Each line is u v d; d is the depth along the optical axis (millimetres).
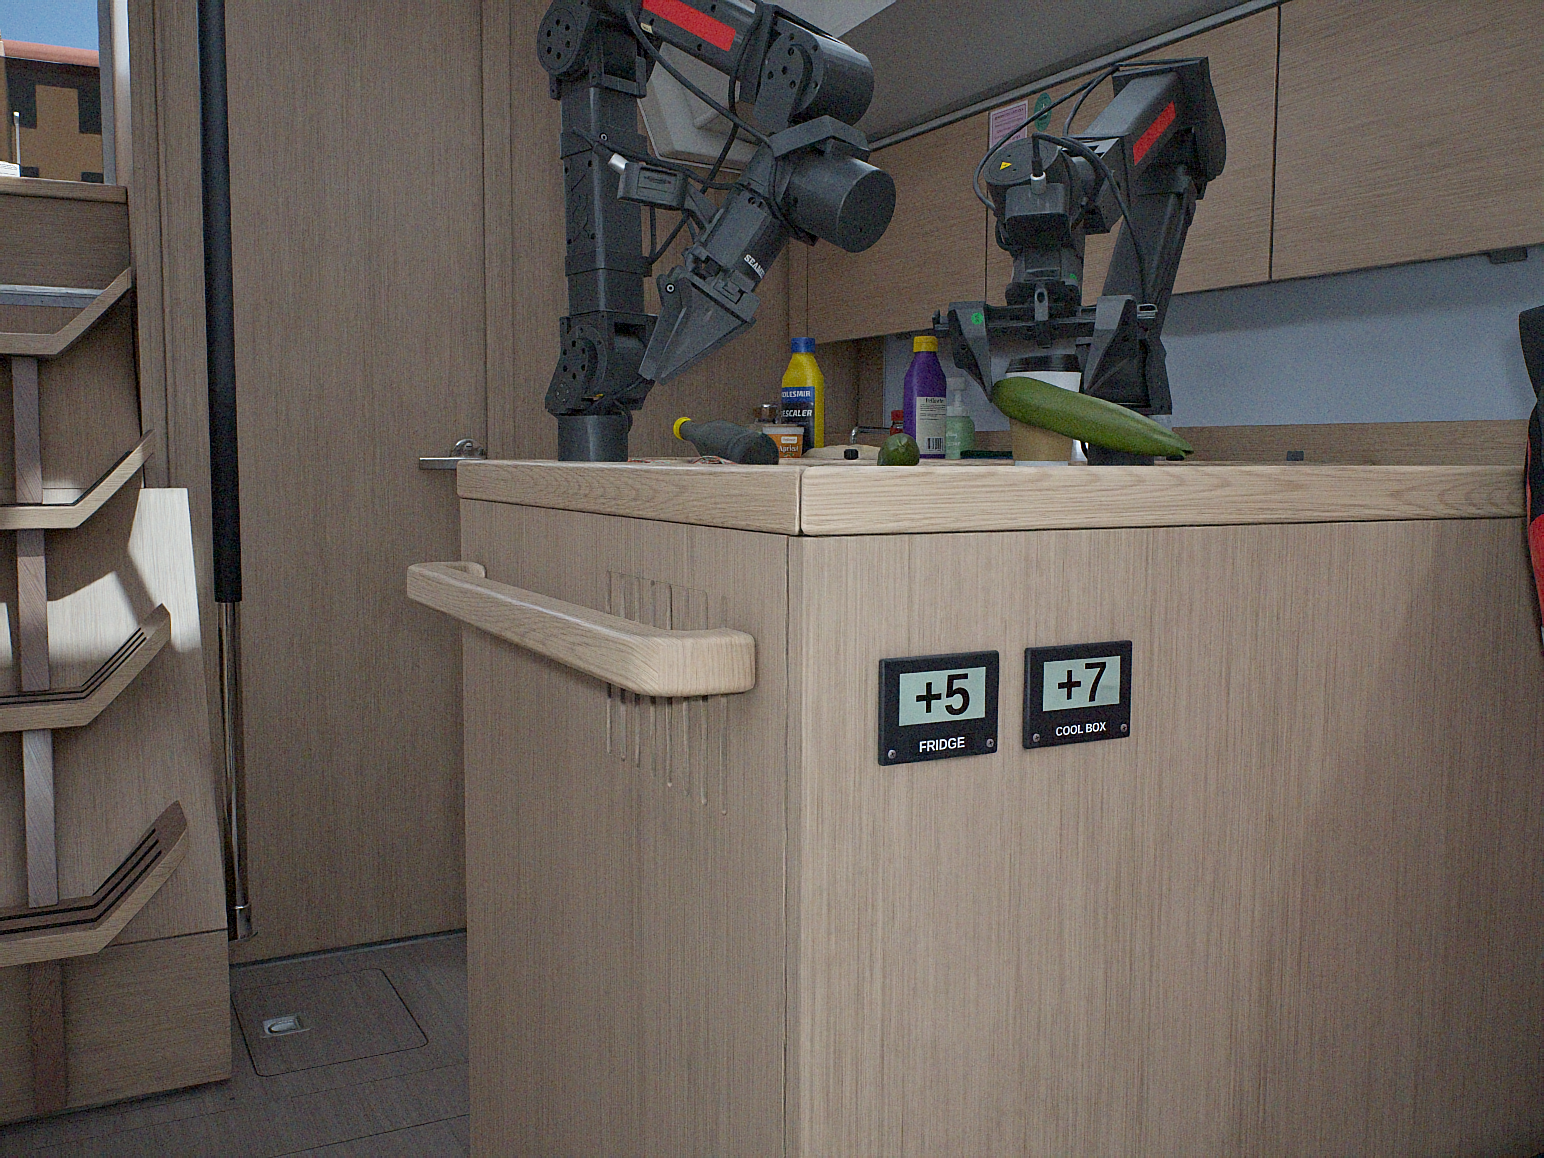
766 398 2891
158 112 2315
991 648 720
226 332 2023
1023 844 740
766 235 1030
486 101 2565
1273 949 835
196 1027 2001
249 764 2474
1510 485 904
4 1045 1887
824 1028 691
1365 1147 889
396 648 2578
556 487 974
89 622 2156
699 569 771
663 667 691
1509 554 909
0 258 2399
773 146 998
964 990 729
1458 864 910
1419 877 892
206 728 2143
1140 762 774
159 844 1923
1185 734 788
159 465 2366
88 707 1966
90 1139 1875
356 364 2504
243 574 2443
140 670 1993
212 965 2004
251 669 2462
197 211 2363
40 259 2427
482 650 1169
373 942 2622
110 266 2478
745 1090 743
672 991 828
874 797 694
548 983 1042
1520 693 925
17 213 2405
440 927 2659
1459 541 885
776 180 1015
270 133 2407
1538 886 951
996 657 716
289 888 2523
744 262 1030
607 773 913
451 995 2378
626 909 891
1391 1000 889
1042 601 733
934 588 700
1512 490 905
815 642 671
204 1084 2040
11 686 2062
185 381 2375
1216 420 2085
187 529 2297
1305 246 1708
